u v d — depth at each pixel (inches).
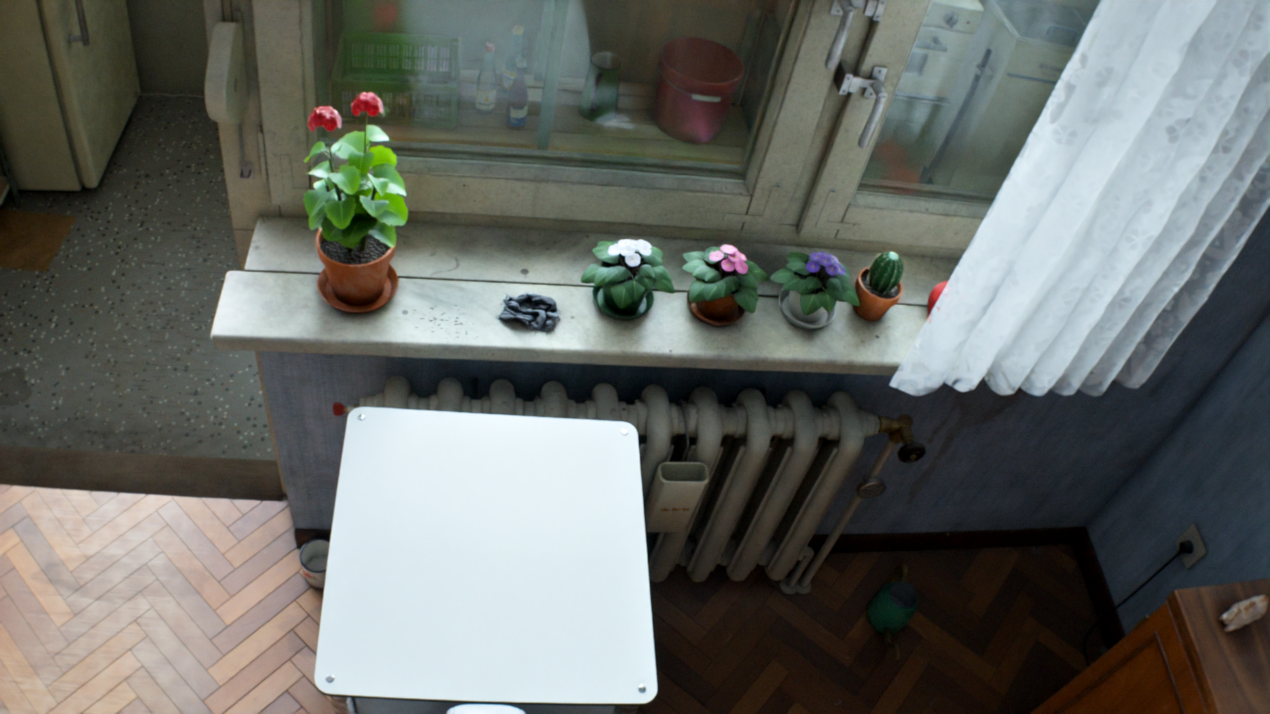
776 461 76.31
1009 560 99.01
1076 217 51.89
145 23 118.01
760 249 70.29
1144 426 85.98
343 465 53.28
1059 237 51.35
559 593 50.53
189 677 75.95
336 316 59.26
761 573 93.28
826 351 64.61
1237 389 78.38
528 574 50.95
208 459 90.19
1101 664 69.41
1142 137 46.91
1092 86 43.50
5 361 92.72
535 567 51.30
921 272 71.94
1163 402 83.23
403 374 69.88
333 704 47.01
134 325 99.26
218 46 50.54
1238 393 78.22
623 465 56.69
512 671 47.17
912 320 68.19
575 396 73.72
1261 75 45.53
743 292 61.96
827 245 71.54
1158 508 88.38
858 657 88.78
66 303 99.38
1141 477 91.39
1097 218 53.54
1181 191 52.47
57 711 71.00
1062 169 47.41
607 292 62.34
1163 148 46.60
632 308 63.15
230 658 77.92
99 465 86.93
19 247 103.30
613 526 53.84
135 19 117.28
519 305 62.38
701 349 62.75
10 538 80.15
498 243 65.99
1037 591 96.90
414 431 55.67
